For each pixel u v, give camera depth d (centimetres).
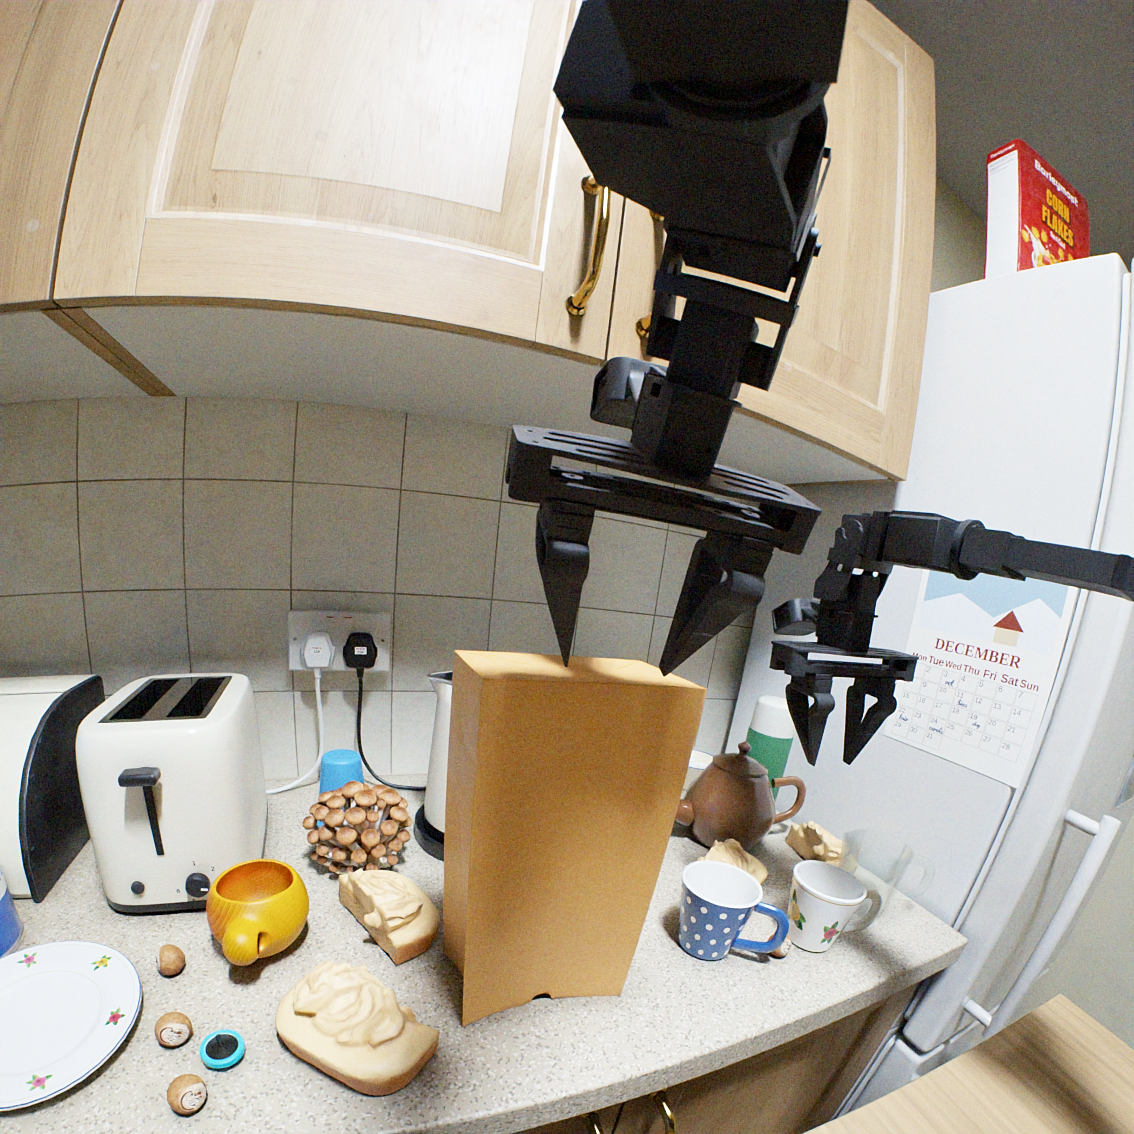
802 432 51.7
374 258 32.3
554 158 32.4
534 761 31.7
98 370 40.1
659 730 33.8
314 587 69.3
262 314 33.4
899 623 65.6
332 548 68.1
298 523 65.1
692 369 18.1
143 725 40.8
